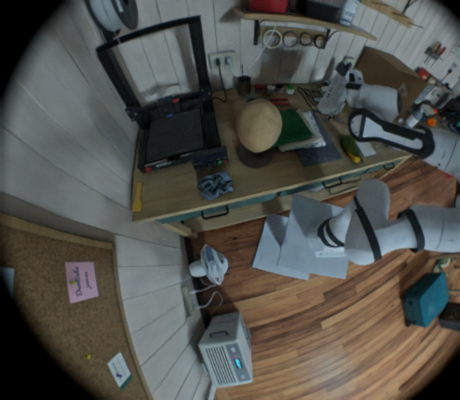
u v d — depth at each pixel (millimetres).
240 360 532
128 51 453
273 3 342
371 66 682
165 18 398
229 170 606
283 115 704
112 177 468
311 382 734
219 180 570
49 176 204
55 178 222
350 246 342
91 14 147
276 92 826
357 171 715
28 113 139
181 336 554
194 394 362
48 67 164
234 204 648
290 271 1160
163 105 475
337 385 694
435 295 792
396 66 556
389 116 367
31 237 133
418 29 478
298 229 701
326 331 948
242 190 575
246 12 358
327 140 688
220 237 1265
